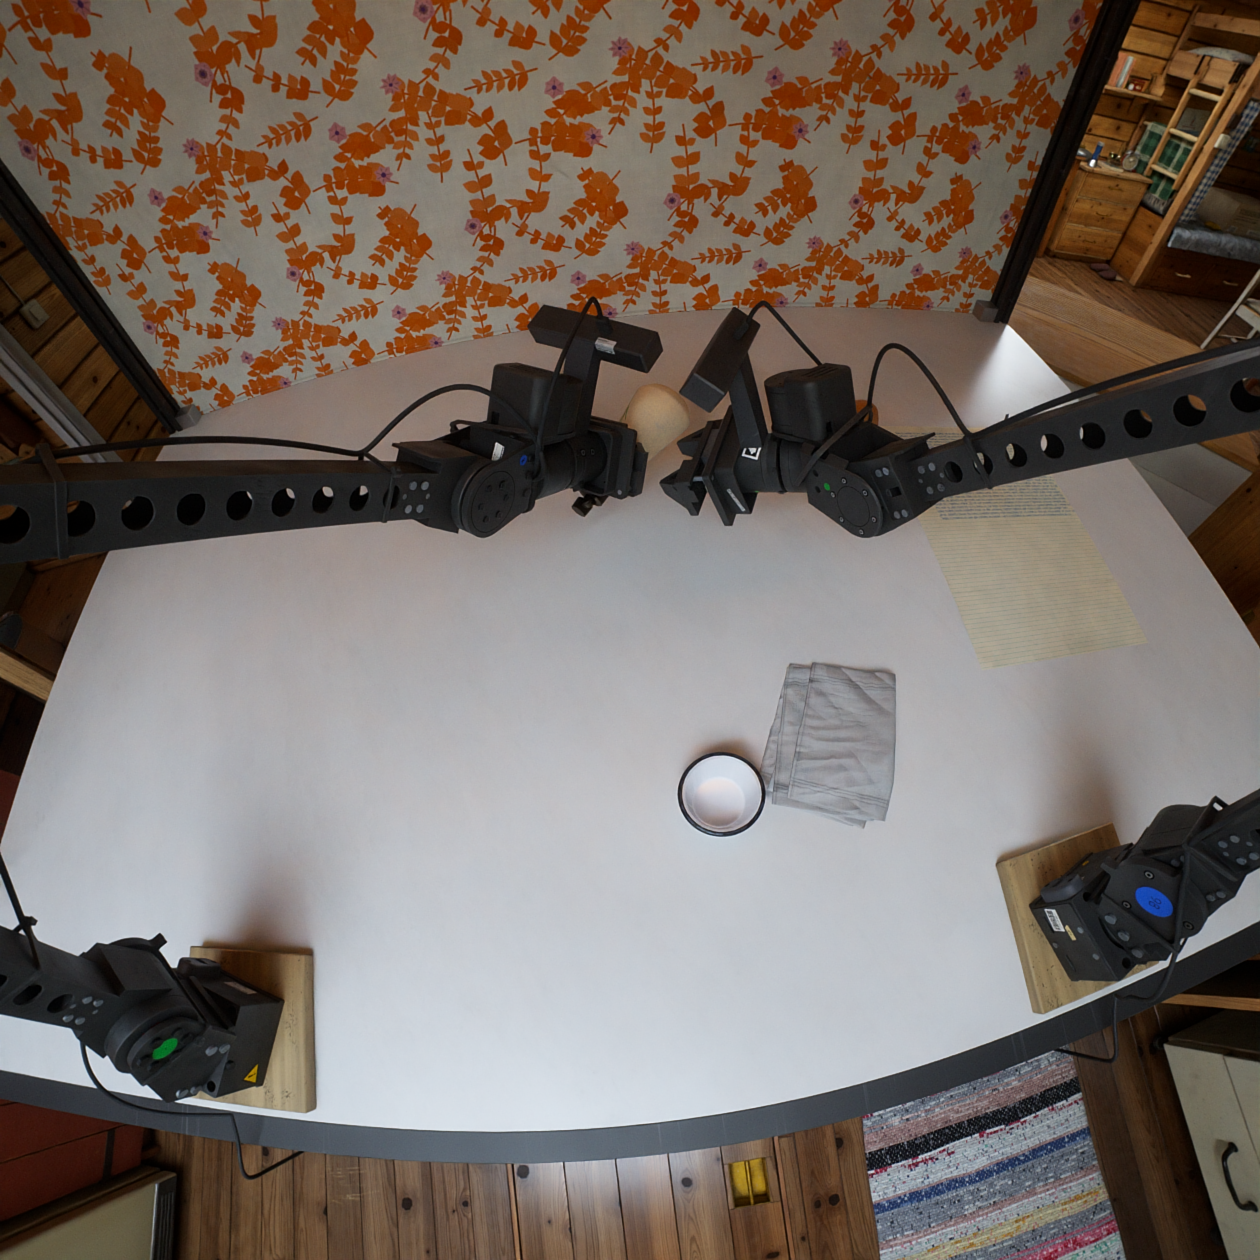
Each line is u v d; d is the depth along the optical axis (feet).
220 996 1.175
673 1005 1.398
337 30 1.591
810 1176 2.883
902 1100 1.189
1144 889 0.943
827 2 1.686
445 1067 1.313
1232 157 8.371
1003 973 1.329
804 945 1.458
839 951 1.437
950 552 2.144
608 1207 2.861
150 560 2.462
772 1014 1.361
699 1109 1.232
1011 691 1.809
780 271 2.996
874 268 2.971
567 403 1.419
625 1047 1.340
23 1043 1.246
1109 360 3.436
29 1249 1.689
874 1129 3.000
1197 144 6.961
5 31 1.208
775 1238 2.666
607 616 2.078
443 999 1.422
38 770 1.837
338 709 1.942
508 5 1.639
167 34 1.417
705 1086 1.266
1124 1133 2.666
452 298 2.926
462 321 3.075
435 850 1.668
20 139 1.527
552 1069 1.311
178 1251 2.532
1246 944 1.223
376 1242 2.694
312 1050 1.310
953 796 1.641
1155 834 0.971
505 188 2.402
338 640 2.100
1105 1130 2.706
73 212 1.866
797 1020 1.344
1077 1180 2.554
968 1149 2.816
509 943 1.512
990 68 1.877
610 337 1.430
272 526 0.854
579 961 1.479
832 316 3.155
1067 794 1.589
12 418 4.326
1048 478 2.359
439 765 1.817
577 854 1.649
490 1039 1.360
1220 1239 2.110
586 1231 2.769
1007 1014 1.263
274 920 1.539
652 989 1.426
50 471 0.505
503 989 1.439
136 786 1.794
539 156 2.277
